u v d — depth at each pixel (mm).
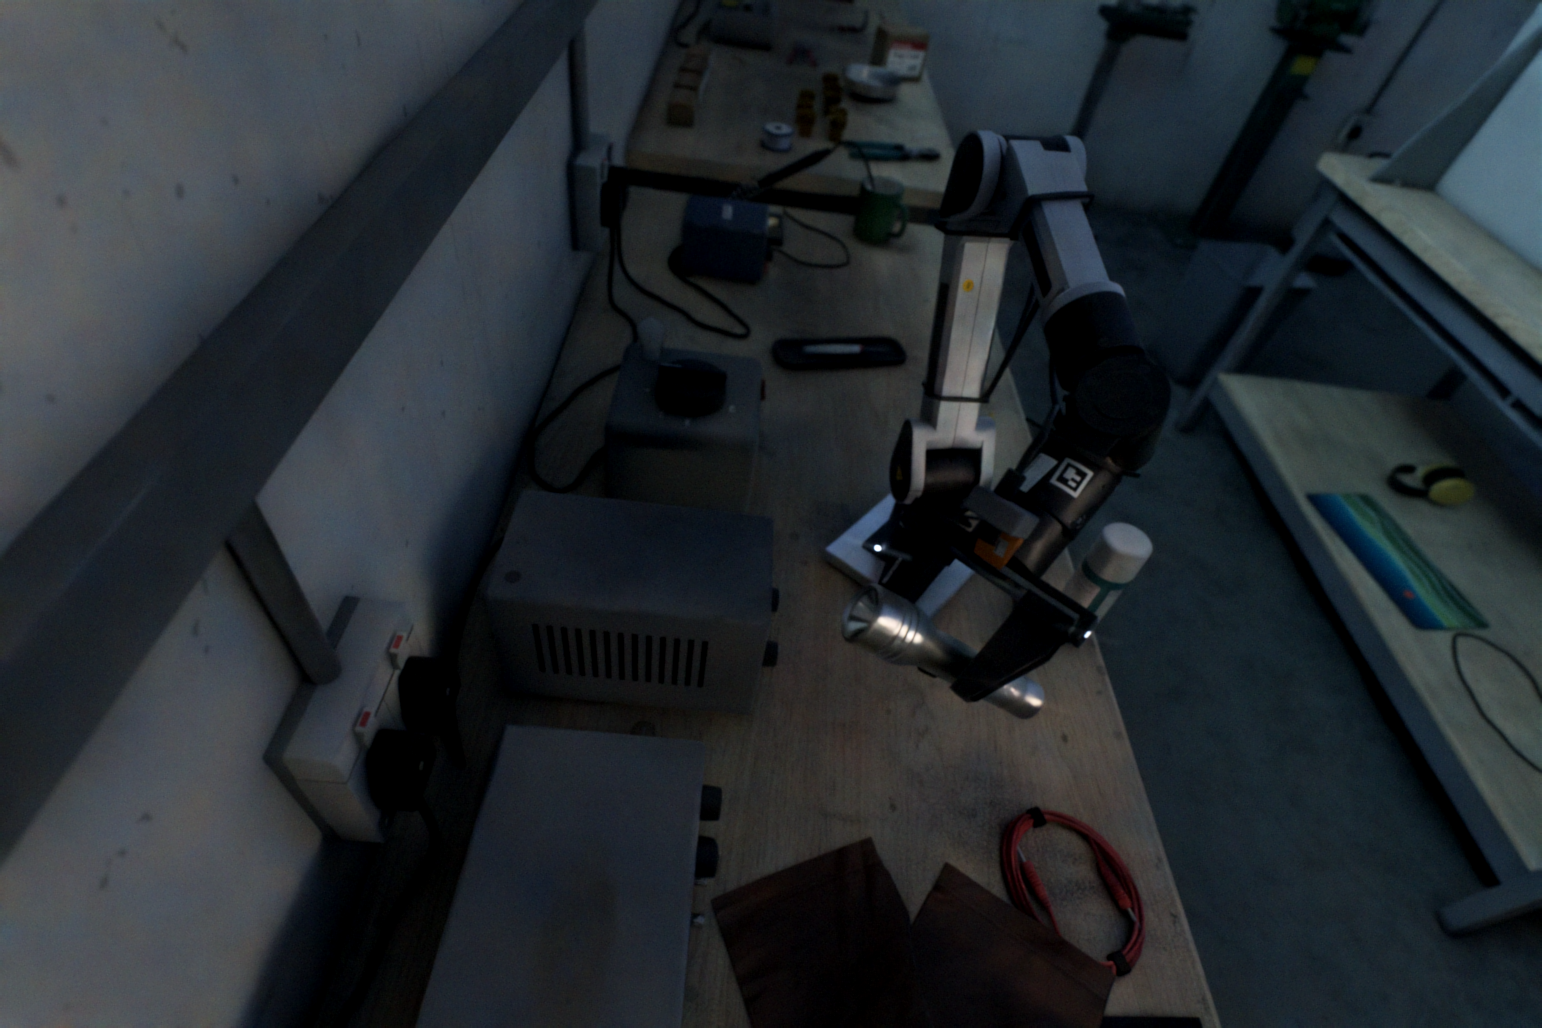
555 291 1058
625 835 495
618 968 444
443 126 554
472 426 766
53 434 287
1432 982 1497
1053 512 501
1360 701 1947
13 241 263
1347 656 2045
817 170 1535
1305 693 1944
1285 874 1612
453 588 760
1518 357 1549
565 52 976
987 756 747
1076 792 732
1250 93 3506
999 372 722
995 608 876
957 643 523
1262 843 1654
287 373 383
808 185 1540
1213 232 3750
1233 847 1640
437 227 551
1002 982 609
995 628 857
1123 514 2330
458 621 775
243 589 415
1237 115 3576
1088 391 509
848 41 2176
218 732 406
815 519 940
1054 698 802
